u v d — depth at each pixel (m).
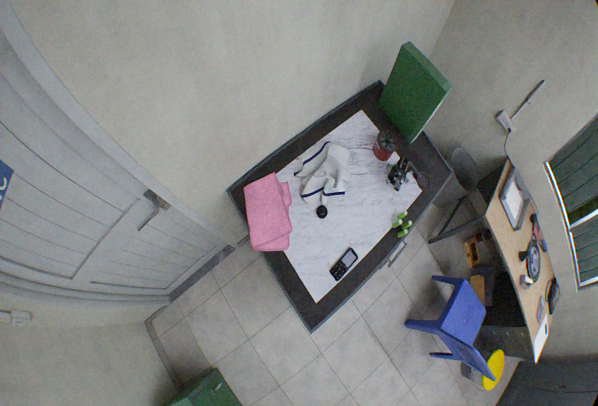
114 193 0.549
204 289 1.548
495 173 1.210
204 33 0.372
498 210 0.939
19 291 0.240
